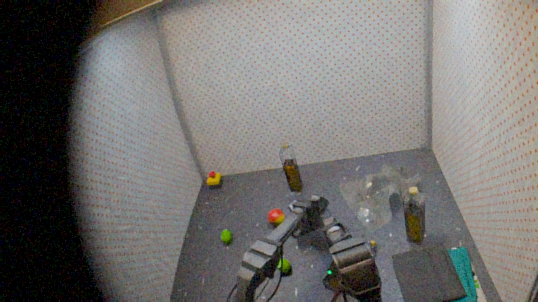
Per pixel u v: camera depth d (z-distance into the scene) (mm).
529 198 821
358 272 689
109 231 632
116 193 718
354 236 1319
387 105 1657
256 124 1493
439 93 1527
